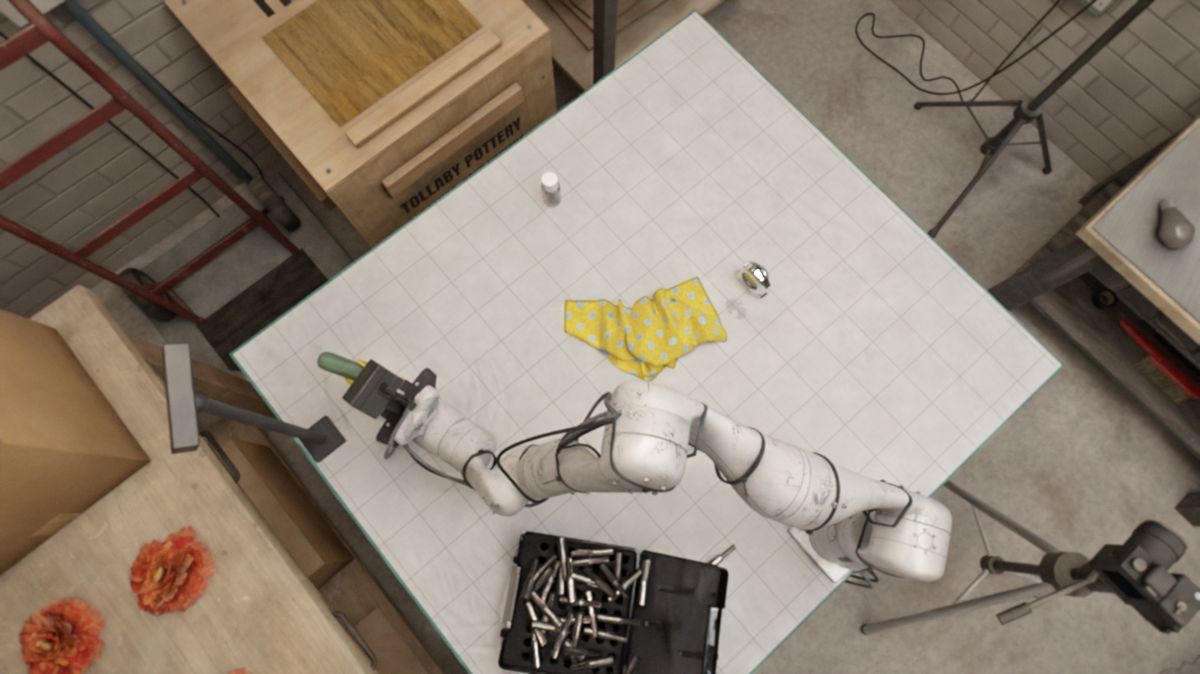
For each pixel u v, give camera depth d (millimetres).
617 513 1200
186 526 1111
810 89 2364
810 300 1304
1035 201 2273
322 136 1497
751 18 2431
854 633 1931
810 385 1263
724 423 760
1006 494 2034
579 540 1124
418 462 1030
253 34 1557
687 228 1336
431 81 1515
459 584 1166
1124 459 2066
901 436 1243
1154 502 2036
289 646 1069
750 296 1304
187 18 1564
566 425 1237
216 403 861
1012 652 1927
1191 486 2050
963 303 1308
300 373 1252
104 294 2137
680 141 1383
